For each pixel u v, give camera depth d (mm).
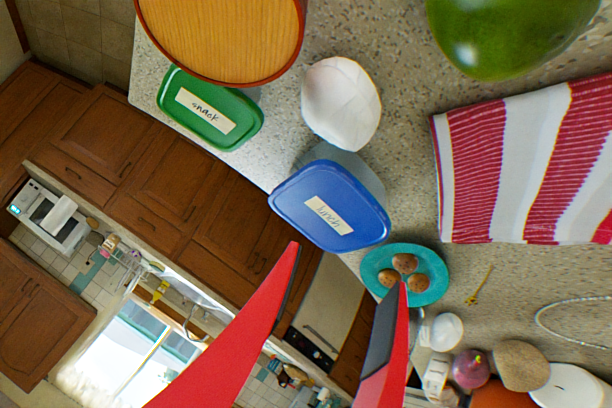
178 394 54
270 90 207
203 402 50
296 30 84
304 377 1071
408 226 129
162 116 377
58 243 1626
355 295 1067
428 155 69
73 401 1676
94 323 1879
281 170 279
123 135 1597
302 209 236
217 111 237
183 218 1411
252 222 1344
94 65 1761
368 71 99
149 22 151
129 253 1484
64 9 1408
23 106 1917
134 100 390
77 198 1494
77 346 1847
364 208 153
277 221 1316
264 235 1310
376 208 137
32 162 1649
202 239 1365
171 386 57
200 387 54
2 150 1838
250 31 107
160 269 1377
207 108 244
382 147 128
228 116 232
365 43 84
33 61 2149
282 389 1449
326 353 1018
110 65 1652
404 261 141
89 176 1551
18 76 2024
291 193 234
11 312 1668
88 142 1614
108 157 1570
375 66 88
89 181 1543
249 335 58
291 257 70
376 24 61
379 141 128
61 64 2008
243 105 204
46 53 1990
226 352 58
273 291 64
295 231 1281
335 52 118
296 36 87
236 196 1398
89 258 2008
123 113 1639
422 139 71
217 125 254
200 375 56
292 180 217
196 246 1360
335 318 1070
